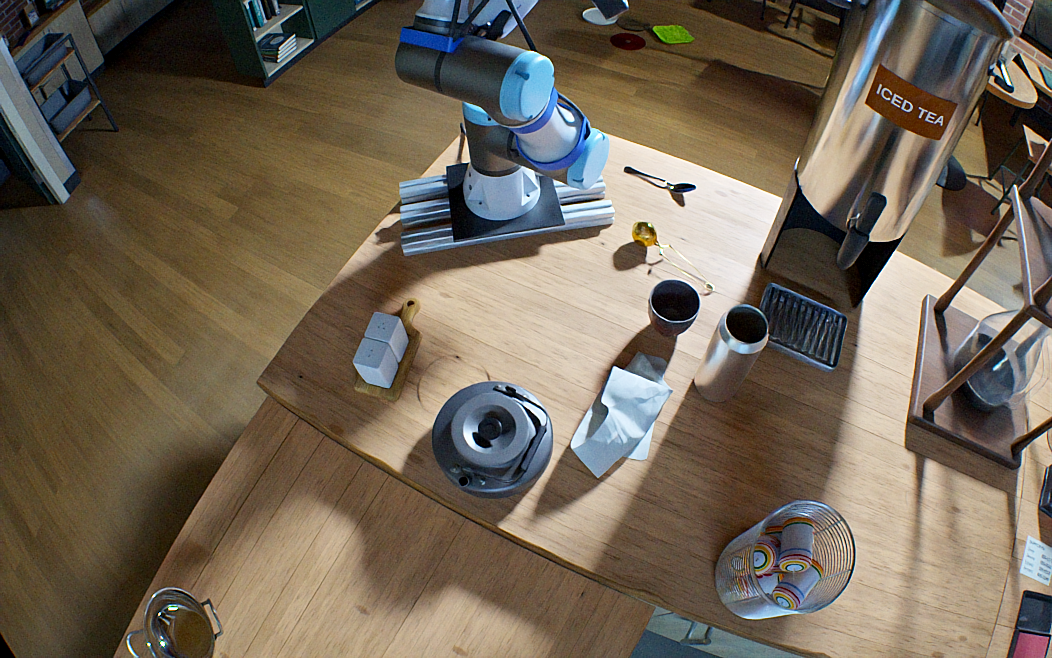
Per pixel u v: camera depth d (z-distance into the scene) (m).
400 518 0.759
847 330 0.851
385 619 0.677
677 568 0.668
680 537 0.691
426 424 0.785
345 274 0.928
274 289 2.049
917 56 0.456
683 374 0.819
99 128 2.857
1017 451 0.666
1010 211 0.605
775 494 0.714
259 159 2.475
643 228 0.910
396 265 0.935
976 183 2.370
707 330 0.858
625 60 2.807
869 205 0.584
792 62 2.864
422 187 0.989
